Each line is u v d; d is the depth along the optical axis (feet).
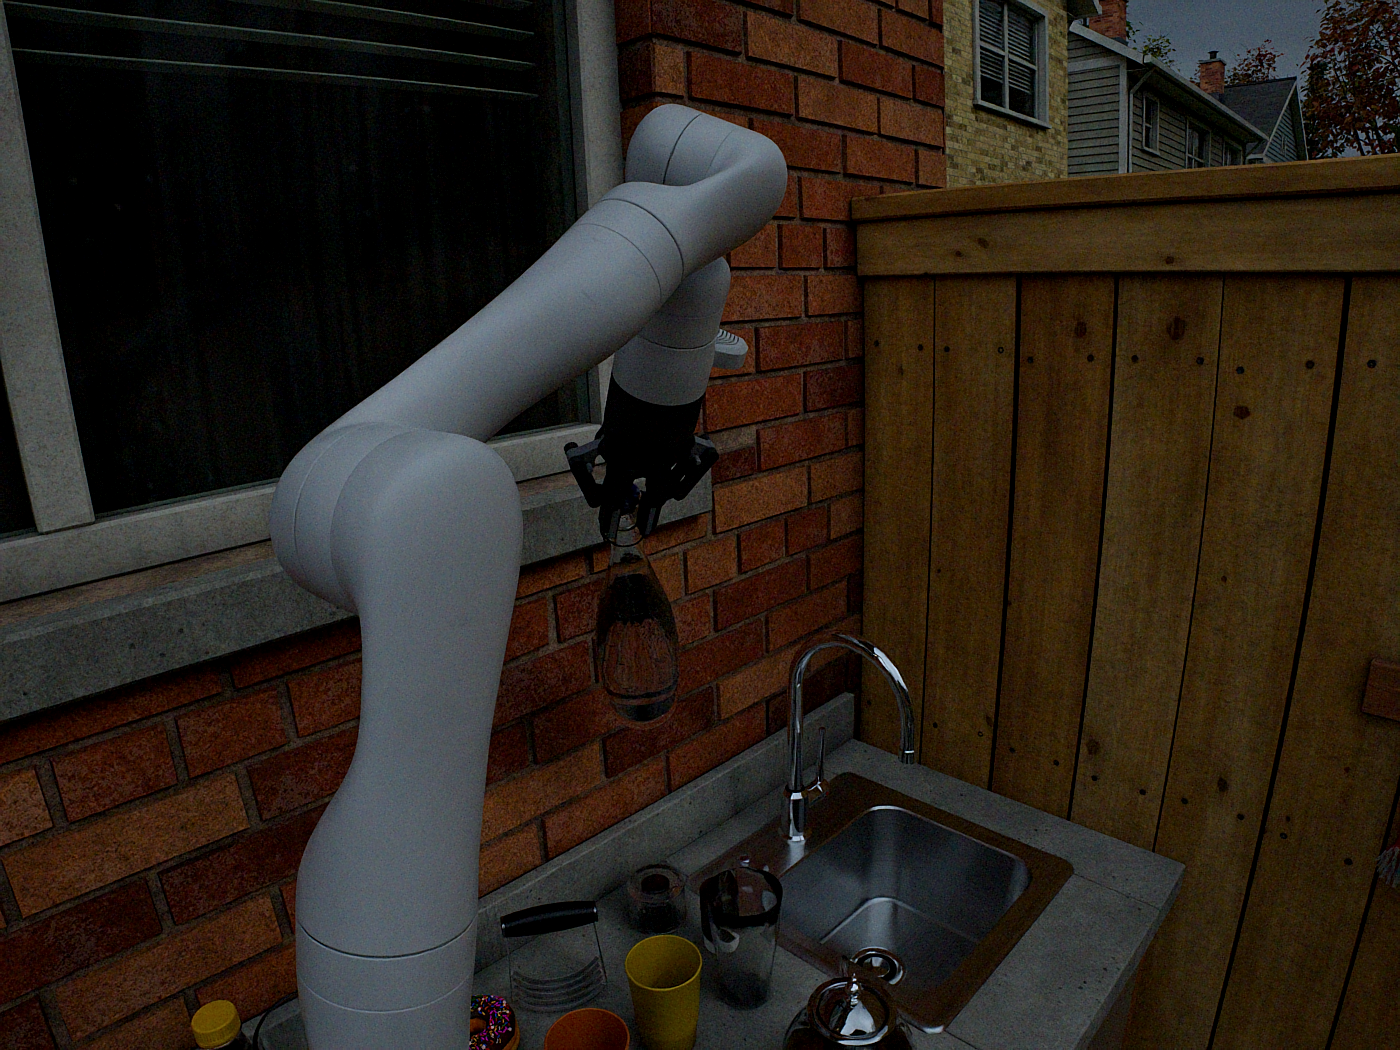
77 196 5.019
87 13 2.386
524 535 3.150
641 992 2.768
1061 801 4.287
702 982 3.243
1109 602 3.897
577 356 1.488
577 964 3.366
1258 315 3.154
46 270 2.206
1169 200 3.227
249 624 2.482
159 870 2.489
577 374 1.538
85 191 5.046
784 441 4.274
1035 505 4.078
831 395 4.496
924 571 4.641
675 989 2.738
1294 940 3.505
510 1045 2.852
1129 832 4.032
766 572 4.352
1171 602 3.672
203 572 2.488
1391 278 2.789
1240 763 3.563
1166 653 3.734
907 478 4.595
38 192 4.861
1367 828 3.208
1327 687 3.236
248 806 2.674
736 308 3.883
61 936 2.284
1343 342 3.010
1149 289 3.453
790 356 4.202
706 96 3.544
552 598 3.443
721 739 4.309
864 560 4.931
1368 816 3.198
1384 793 3.139
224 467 6.007
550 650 3.477
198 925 2.589
